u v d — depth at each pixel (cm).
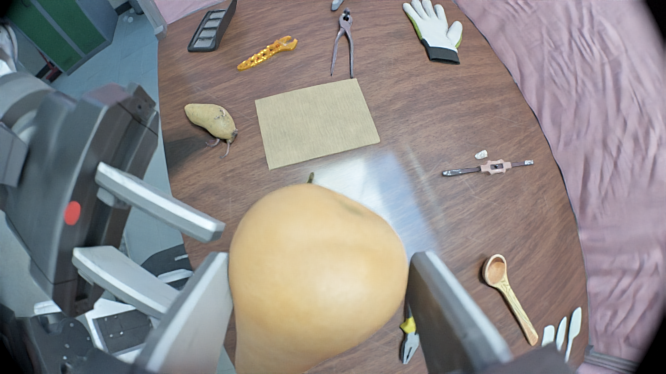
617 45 19.9
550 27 35.3
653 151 18.4
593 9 21.4
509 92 52.8
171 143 44.7
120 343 31.9
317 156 45.1
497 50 55.0
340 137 46.2
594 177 37.3
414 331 36.9
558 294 40.4
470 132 48.8
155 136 11.8
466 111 50.0
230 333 36.9
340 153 45.9
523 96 53.1
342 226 7.5
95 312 28.7
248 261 6.9
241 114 46.8
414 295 8.3
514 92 53.1
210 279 7.1
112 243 10.2
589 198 39.8
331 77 49.9
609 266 33.0
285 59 50.5
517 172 47.3
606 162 32.8
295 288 6.3
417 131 47.9
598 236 37.2
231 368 93.4
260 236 7.1
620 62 21.0
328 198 8.5
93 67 131.4
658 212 18.1
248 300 6.8
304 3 55.7
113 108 7.7
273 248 6.8
